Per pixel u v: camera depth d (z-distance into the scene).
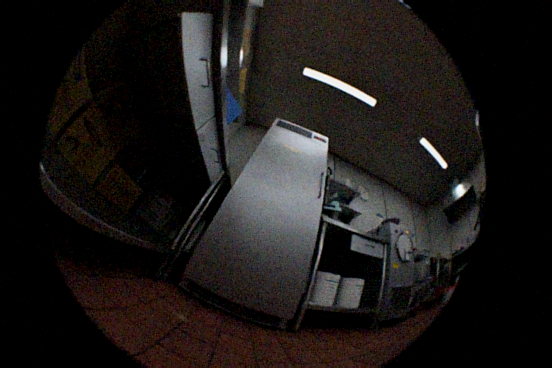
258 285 0.645
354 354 0.196
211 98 0.506
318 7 0.833
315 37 1.214
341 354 0.231
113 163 0.450
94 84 0.263
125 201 0.556
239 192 0.977
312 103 2.017
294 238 0.839
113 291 0.184
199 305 0.535
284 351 0.300
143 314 0.203
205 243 0.738
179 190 1.527
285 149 1.318
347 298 0.712
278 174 1.125
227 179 1.051
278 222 0.890
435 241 1.441
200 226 1.071
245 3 0.586
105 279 0.197
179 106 0.459
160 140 0.733
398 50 0.765
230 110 0.816
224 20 0.267
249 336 0.391
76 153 0.217
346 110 1.854
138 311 0.199
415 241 1.630
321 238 0.927
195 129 0.509
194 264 0.654
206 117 0.537
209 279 0.622
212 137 0.655
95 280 0.142
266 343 0.356
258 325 0.551
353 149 2.312
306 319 0.860
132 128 0.490
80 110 0.193
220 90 0.492
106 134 0.353
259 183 1.047
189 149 0.676
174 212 1.060
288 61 1.629
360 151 2.270
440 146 1.197
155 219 0.862
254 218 0.883
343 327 0.652
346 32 0.983
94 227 0.172
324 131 2.316
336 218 1.102
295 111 2.249
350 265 1.348
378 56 1.016
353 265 1.297
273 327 0.542
